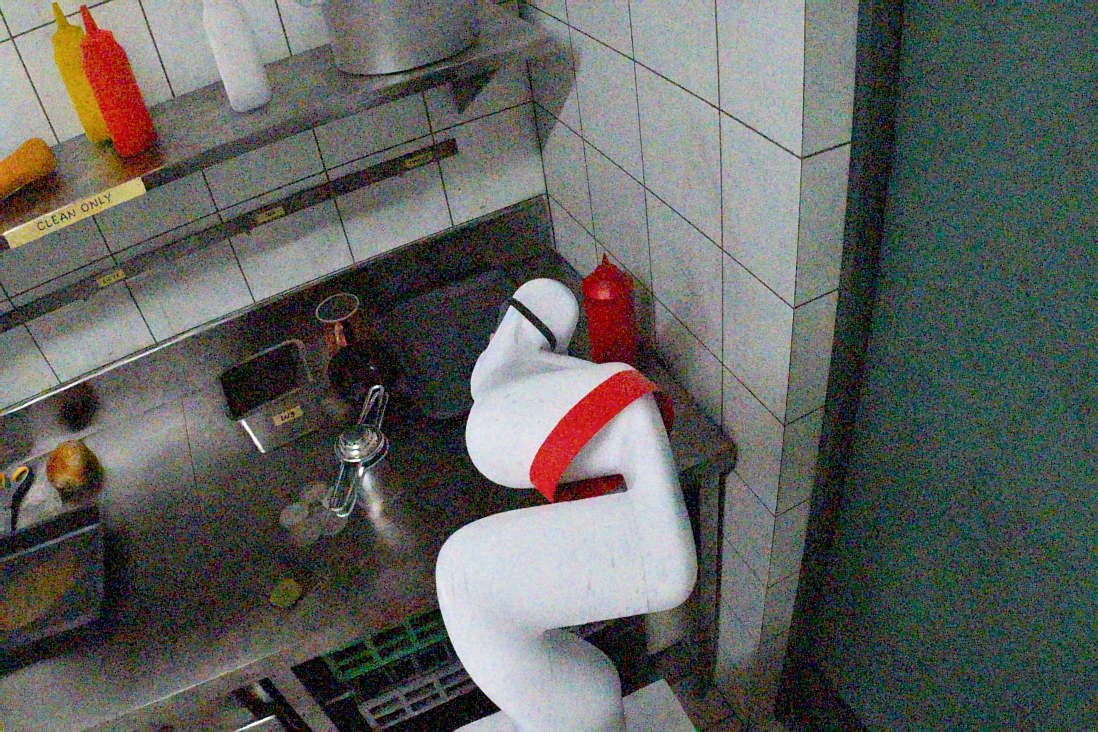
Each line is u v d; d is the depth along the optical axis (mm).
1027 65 642
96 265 1304
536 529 539
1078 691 851
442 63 1119
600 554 526
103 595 1119
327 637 1094
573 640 575
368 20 1065
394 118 1409
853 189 888
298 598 1134
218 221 1367
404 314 1595
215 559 1202
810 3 734
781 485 1191
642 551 525
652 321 1399
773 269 982
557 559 526
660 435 582
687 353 1315
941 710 1163
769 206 936
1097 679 815
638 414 588
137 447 1413
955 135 759
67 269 1282
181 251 1352
